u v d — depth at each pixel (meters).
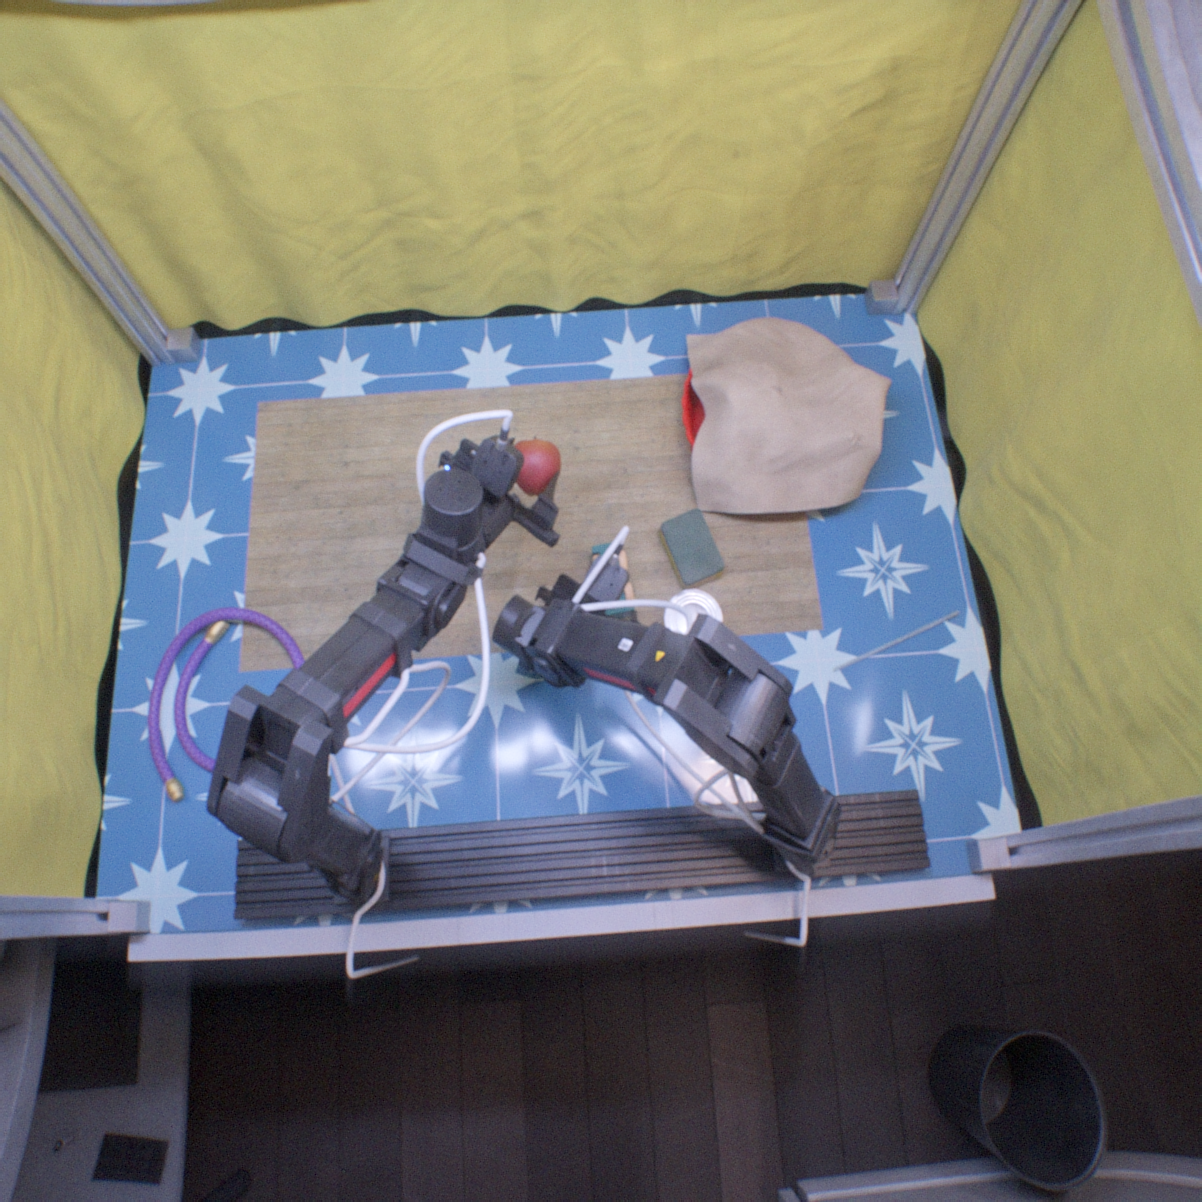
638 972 1.864
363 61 0.918
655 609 1.172
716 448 1.163
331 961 1.875
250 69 0.909
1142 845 0.768
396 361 1.298
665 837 1.050
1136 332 0.803
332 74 0.938
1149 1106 1.768
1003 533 1.118
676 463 1.241
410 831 1.055
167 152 1.004
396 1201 1.726
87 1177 1.483
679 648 0.723
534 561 1.195
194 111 0.951
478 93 0.972
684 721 0.708
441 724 1.126
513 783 1.101
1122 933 1.873
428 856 1.045
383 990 1.856
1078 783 0.985
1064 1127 1.568
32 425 1.016
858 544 1.200
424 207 1.118
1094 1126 1.499
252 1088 1.793
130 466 1.746
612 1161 1.749
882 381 1.136
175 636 1.166
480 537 0.889
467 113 0.993
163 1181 1.479
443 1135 1.767
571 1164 1.748
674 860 1.043
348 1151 1.756
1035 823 1.953
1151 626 0.819
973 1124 1.547
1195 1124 1.762
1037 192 0.973
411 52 0.902
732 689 0.737
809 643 1.156
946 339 1.257
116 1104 1.517
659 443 1.251
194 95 0.927
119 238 1.124
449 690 1.140
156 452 1.254
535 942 1.885
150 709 1.119
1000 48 0.925
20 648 0.974
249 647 1.160
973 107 0.998
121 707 1.136
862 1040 1.816
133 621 1.173
